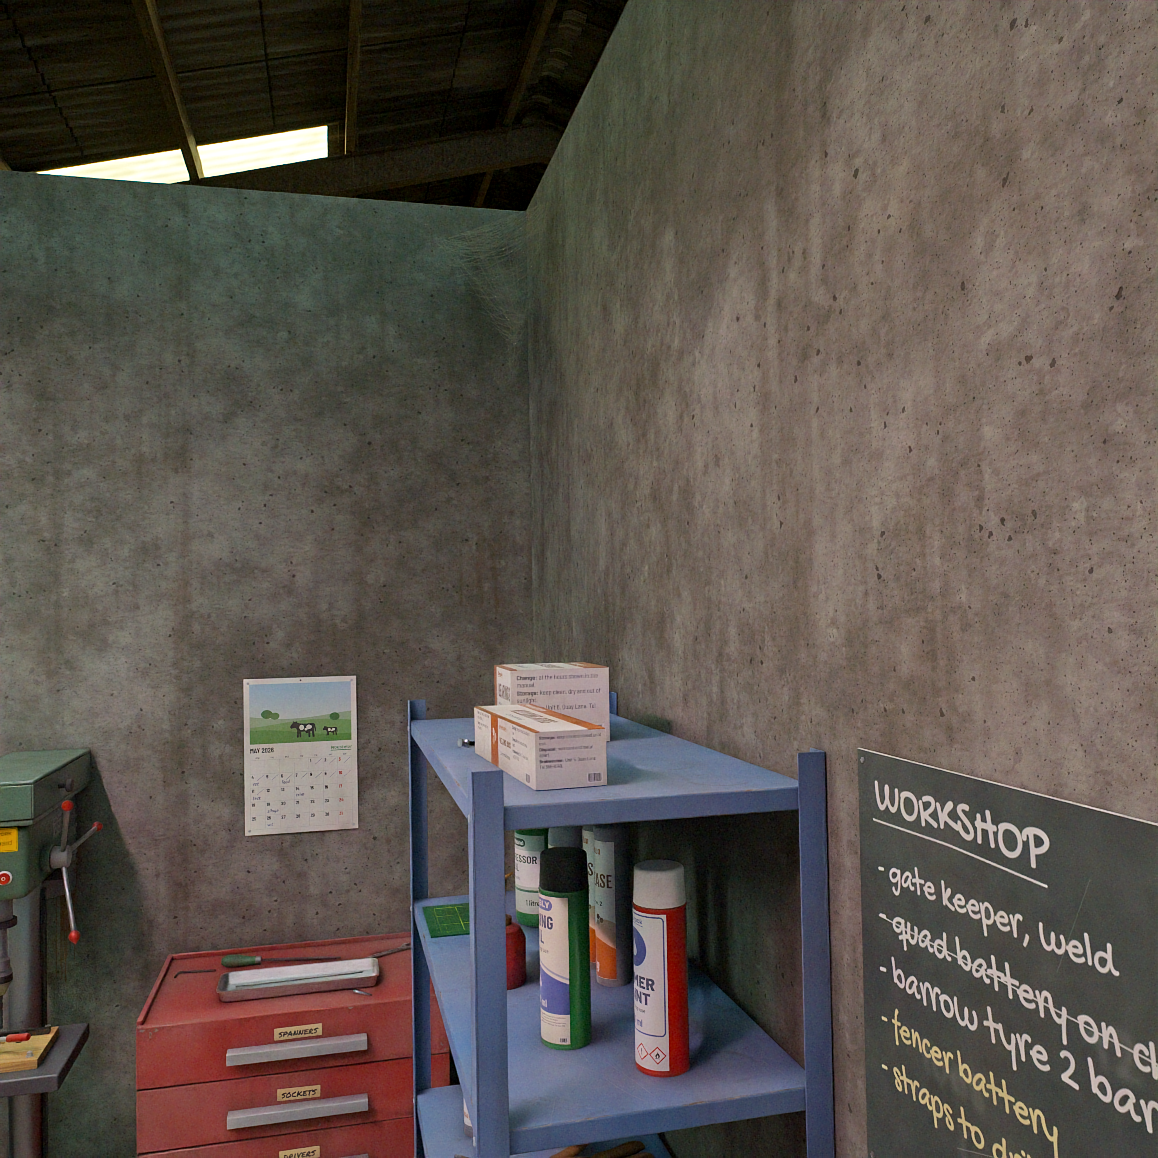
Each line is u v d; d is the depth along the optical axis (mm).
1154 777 710
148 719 2636
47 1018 2558
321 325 2771
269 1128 2218
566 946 1278
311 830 2722
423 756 1973
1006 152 856
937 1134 963
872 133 1065
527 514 2897
